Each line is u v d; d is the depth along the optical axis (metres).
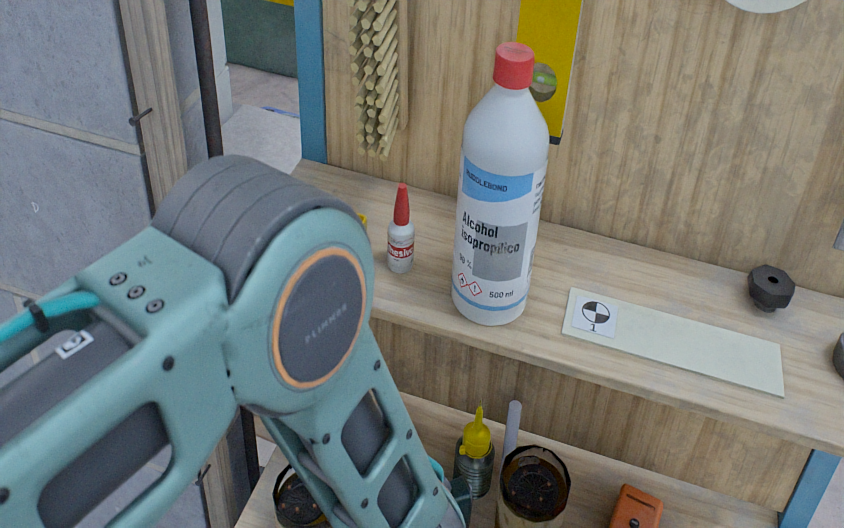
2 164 0.751
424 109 0.805
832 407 0.656
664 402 0.661
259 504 0.923
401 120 0.788
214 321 0.323
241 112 1.582
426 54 0.773
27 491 0.274
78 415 0.284
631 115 0.739
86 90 0.670
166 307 0.315
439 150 0.825
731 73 0.690
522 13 0.654
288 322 0.343
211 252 0.343
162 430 0.329
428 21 0.754
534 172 0.619
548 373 0.937
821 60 0.662
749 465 0.913
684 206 0.770
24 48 0.667
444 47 0.763
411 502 0.522
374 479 0.461
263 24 3.440
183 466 0.329
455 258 0.689
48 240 0.788
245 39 3.509
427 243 0.780
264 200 0.350
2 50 0.676
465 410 1.013
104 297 0.329
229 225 0.345
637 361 0.680
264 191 0.357
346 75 0.813
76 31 0.640
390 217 0.807
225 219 0.348
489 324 0.696
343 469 0.433
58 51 0.657
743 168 0.731
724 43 0.679
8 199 0.775
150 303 0.317
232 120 1.557
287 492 0.847
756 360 0.686
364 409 0.451
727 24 0.670
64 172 0.730
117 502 1.015
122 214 0.735
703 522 0.943
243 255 0.332
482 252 0.656
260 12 3.414
